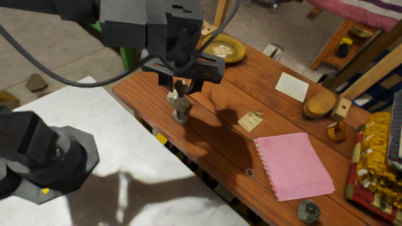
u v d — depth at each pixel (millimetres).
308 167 492
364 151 460
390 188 411
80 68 1282
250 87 651
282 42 1889
